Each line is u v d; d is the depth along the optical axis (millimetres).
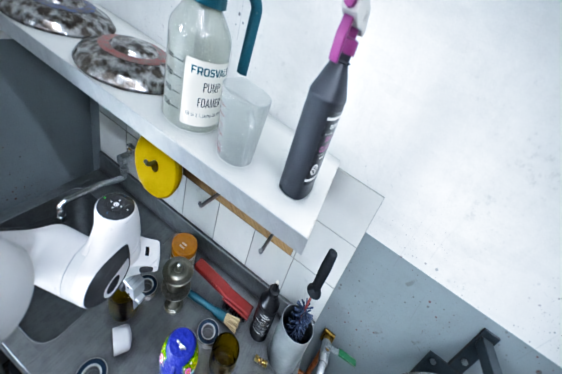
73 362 636
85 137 1057
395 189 630
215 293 897
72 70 497
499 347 645
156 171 603
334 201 701
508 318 614
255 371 770
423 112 554
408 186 615
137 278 643
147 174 608
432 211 610
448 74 516
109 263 486
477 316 643
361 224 689
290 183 446
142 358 692
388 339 777
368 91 586
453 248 616
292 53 630
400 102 566
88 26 616
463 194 571
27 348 624
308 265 808
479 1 464
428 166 583
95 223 489
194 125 485
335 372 917
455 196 579
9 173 860
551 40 442
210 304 838
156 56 591
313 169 437
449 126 542
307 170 431
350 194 676
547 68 454
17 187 898
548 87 461
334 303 820
